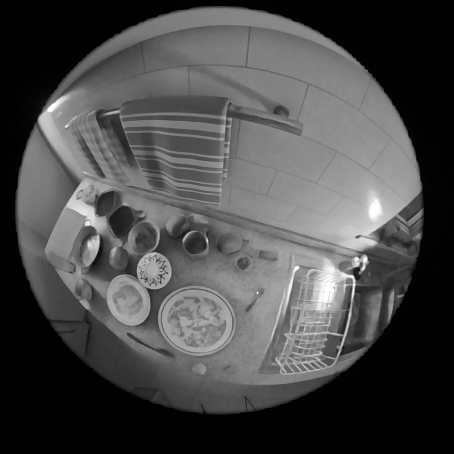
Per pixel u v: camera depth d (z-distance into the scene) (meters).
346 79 0.092
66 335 0.403
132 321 0.338
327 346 0.285
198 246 0.511
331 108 0.149
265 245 0.524
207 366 0.287
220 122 0.184
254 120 0.178
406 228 0.270
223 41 0.114
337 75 0.097
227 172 0.366
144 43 0.113
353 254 0.461
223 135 0.204
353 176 0.227
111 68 0.152
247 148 0.287
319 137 0.204
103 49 0.063
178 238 0.530
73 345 0.421
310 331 0.328
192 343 0.328
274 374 0.253
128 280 0.416
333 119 0.163
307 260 0.487
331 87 0.120
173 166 0.280
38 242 0.511
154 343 0.319
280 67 0.131
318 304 0.396
